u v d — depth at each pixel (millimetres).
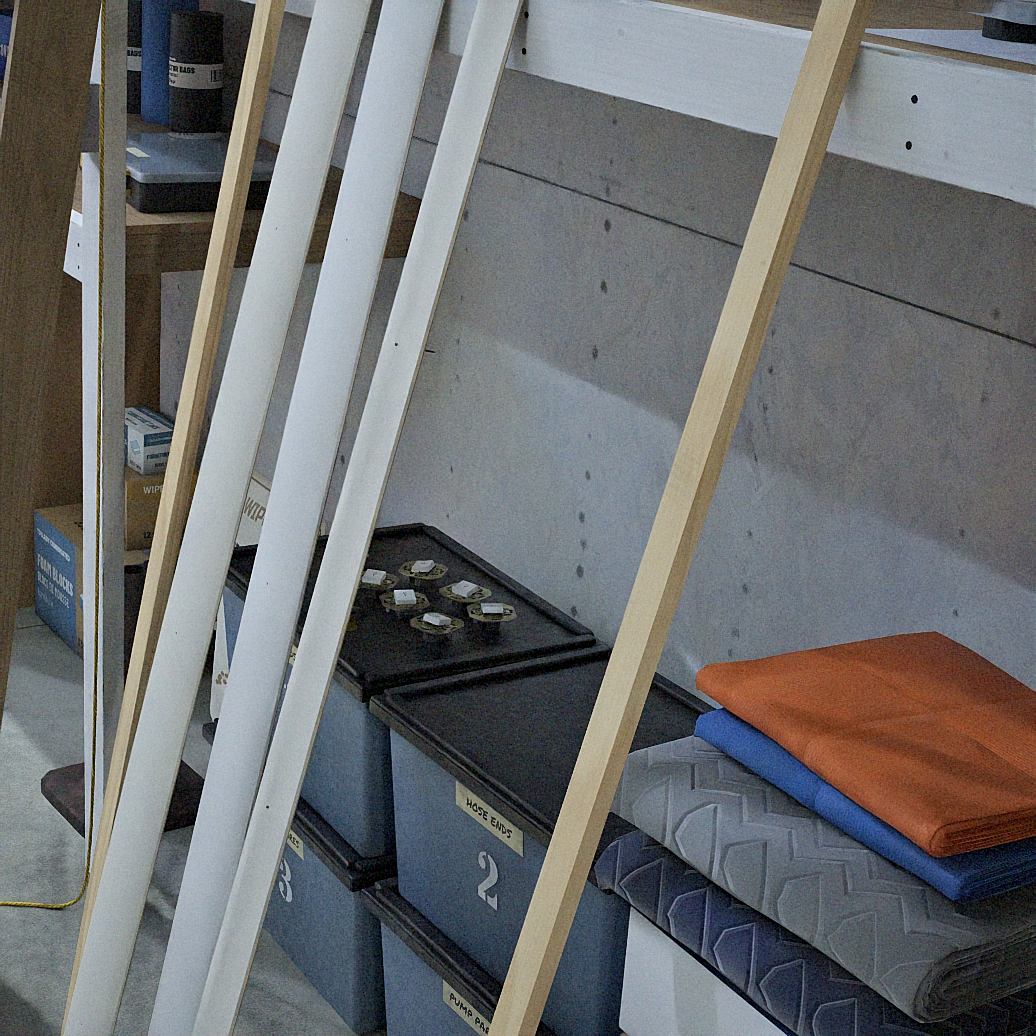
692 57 1760
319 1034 3034
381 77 2155
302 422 2236
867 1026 1966
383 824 2927
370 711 2771
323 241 3321
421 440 3618
